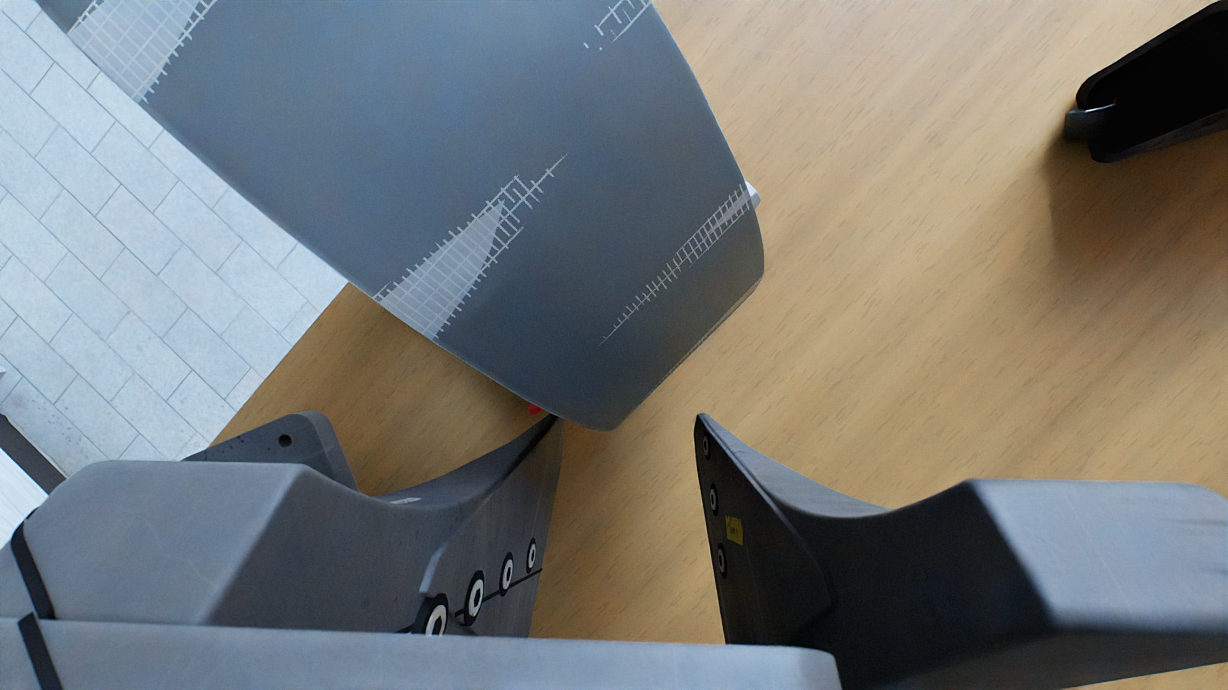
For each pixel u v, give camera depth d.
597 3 0.050
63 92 1.005
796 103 0.184
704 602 0.193
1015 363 0.182
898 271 0.184
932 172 0.181
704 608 0.194
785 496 0.077
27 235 1.023
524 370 0.068
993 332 0.182
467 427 0.197
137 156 1.000
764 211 0.186
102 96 1.000
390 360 0.198
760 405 0.189
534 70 0.051
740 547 0.096
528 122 0.053
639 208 0.063
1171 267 0.177
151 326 1.013
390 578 0.050
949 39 0.179
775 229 0.186
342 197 0.050
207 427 1.014
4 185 1.022
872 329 0.185
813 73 0.183
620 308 0.071
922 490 0.186
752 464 0.096
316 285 0.987
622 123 0.056
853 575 0.052
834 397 0.187
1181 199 0.176
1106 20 0.175
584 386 0.077
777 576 0.074
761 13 0.183
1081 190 0.178
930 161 0.181
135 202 1.005
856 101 0.182
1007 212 0.180
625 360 0.080
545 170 0.055
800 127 0.184
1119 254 0.178
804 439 0.188
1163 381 0.179
